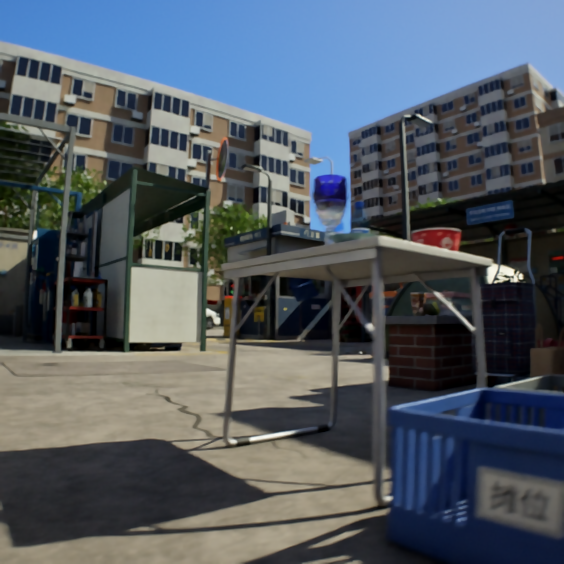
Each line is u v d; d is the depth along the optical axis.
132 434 1.487
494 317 2.356
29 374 2.895
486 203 8.173
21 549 0.652
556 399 0.824
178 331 5.909
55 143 5.650
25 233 9.464
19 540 0.682
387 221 9.898
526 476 0.565
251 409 2.017
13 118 4.690
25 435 1.368
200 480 1.065
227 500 0.942
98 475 1.055
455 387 2.678
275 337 10.623
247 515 0.864
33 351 4.936
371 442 1.441
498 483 0.595
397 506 0.728
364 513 0.871
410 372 2.679
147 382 2.816
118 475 1.067
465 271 1.266
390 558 0.681
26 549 0.655
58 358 4.220
